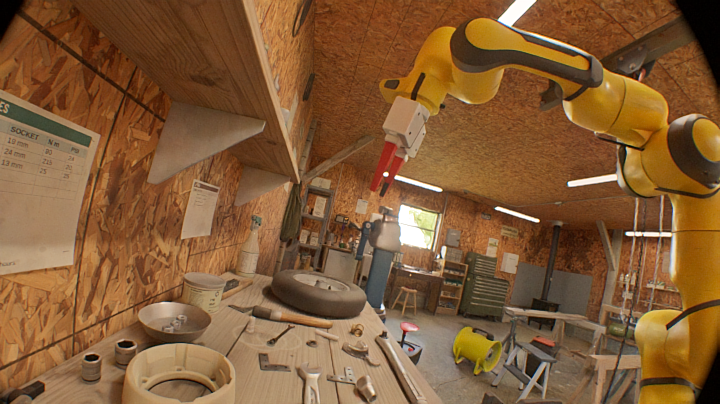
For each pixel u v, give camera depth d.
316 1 1.353
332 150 4.387
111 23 0.217
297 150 2.600
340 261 4.268
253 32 0.232
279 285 0.845
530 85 1.579
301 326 0.694
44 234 0.230
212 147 0.458
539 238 5.761
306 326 0.703
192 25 0.223
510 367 2.040
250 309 0.708
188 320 0.510
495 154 2.893
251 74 0.313
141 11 0.200
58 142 0.226
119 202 0.374
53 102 0.206
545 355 1.809
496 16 1.141
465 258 5.403
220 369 0.344
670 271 0.289
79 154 0.264
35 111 0.184
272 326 0.643
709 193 0.224
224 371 0.339
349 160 4.763
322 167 3.245
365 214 5.089
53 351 0.252
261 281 1.062
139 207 0.434
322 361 0.525
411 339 3.094
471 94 0.434
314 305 0.785
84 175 0.282
